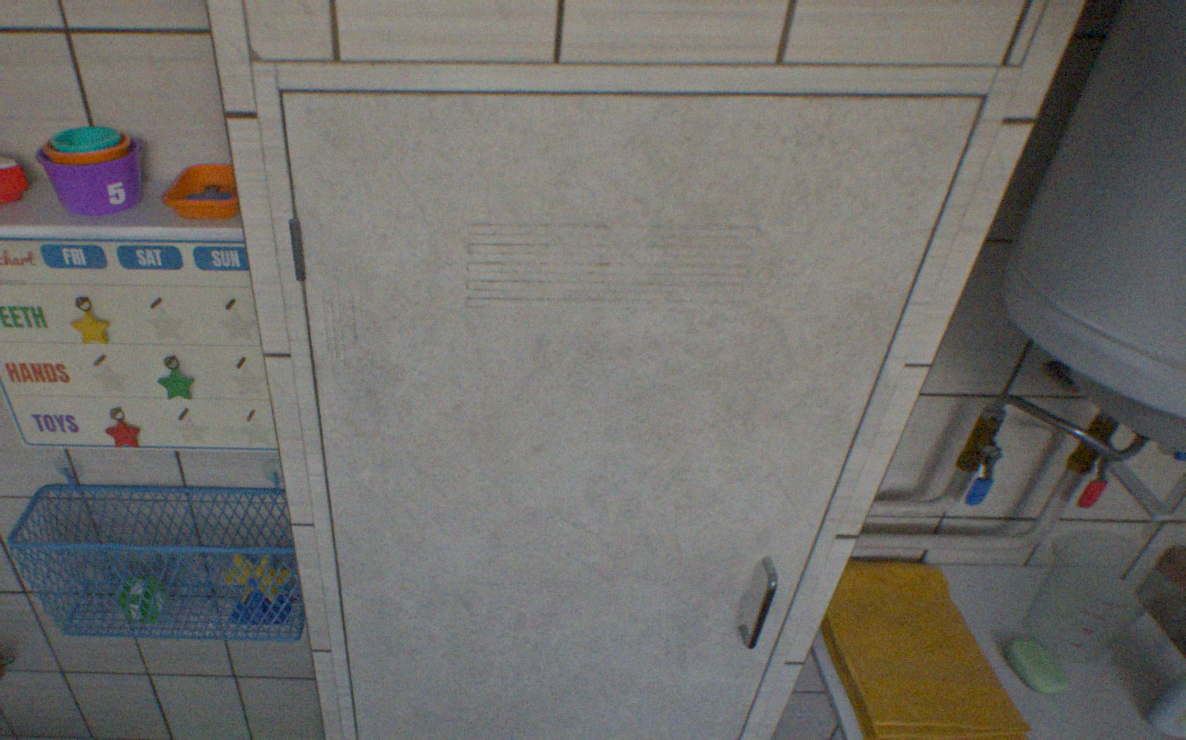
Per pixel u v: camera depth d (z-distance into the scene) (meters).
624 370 0.765
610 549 0.908
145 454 1.208
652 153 0.641
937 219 0.669
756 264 0.695
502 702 1.089
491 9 0.588
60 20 0.853
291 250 0.703
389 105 0.627
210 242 0.986
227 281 1.017
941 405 1.105
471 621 0.991
